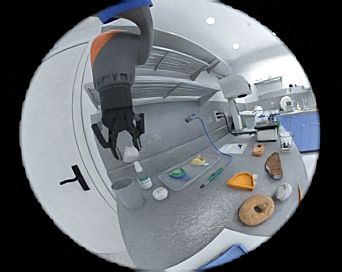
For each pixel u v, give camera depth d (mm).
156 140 482
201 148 625
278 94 900
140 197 227
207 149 616
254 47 656
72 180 198
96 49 80
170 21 446
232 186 197
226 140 673
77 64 232
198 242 66
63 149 230
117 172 347
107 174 321
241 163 297
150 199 249
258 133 386
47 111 161
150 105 479
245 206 98
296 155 101
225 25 373
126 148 201
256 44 523
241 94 603
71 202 178
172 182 333
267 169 170
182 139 570
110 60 104
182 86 420
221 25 403
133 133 212
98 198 286
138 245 65
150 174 426
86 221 178
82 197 235
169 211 182
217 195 194
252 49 758
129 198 197
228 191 191
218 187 226
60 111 221
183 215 158
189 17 356
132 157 198
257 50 707
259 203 84
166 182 342
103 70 108
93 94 229
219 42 868
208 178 294
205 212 149
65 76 202
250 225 52
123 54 112
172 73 585
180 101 589
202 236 80
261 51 650
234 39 664
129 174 374
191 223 126
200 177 318
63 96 223
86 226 155
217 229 86
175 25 534
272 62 600
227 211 125
